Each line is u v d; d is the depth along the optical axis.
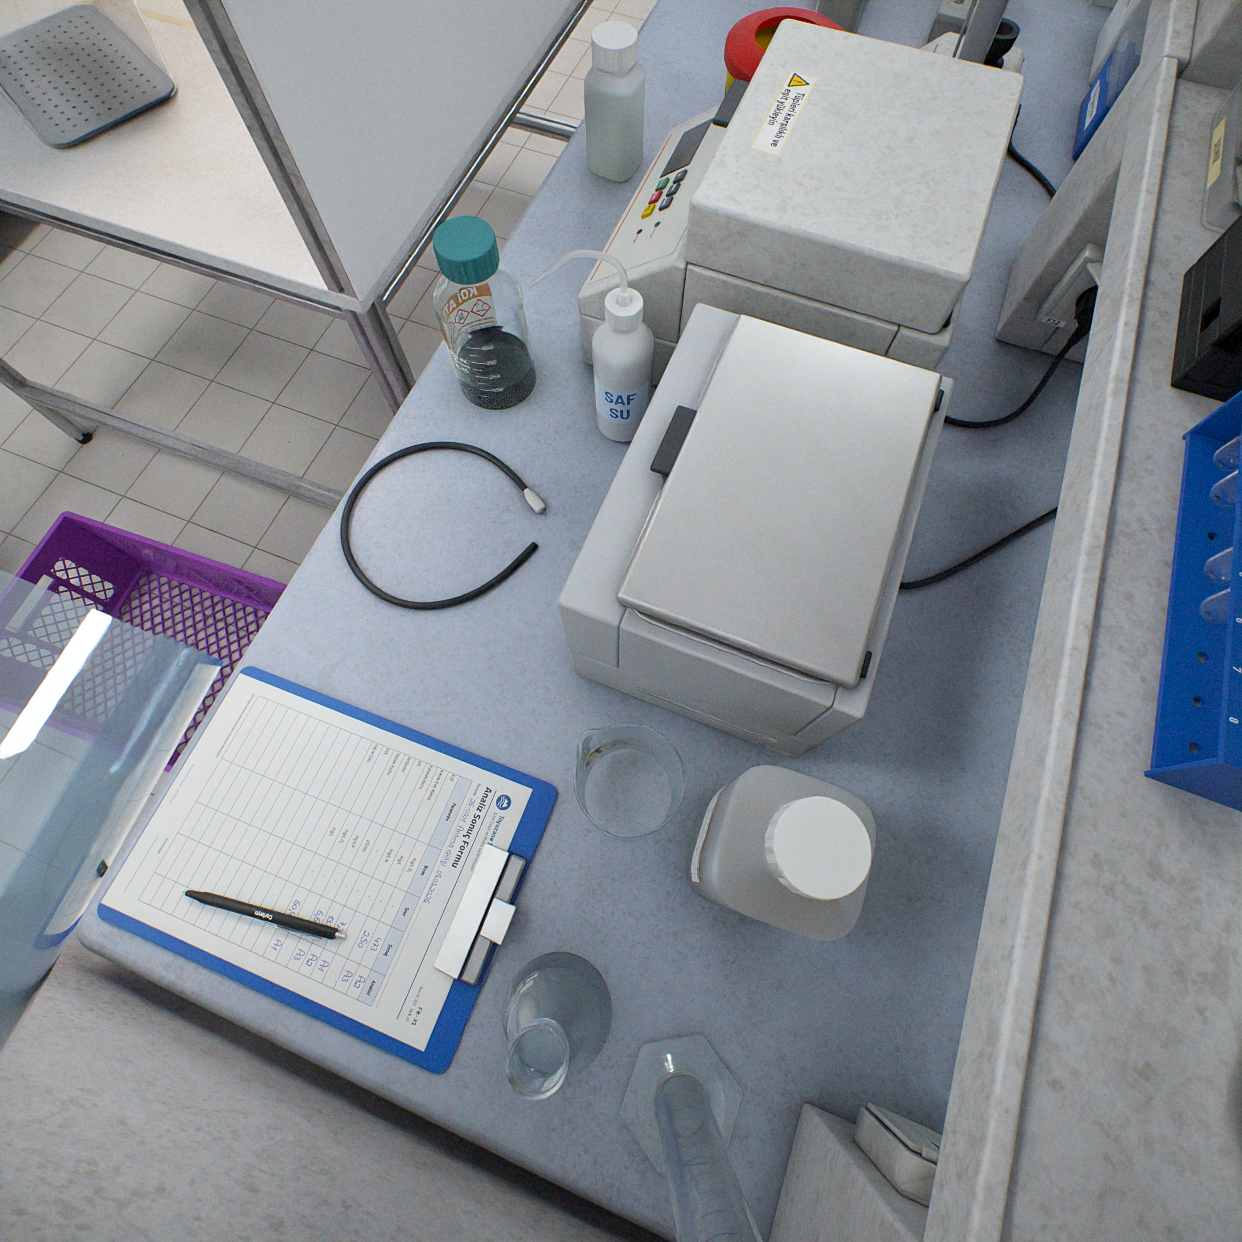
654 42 0.953
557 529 0.669
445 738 0.593
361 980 0.521
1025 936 0.282
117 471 1.730
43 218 0.859
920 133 0.548
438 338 1.892
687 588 0.431
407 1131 0.513
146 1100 0.418
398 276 0.823
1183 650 0.333
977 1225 0.247
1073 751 0.310
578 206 0.834
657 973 0.526
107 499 1.700
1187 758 0.314
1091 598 0.338
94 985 0.532
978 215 0.514
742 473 0.462
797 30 0.597
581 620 0.455
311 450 1.755
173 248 0.794
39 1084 0.392
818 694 0.421
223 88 0.883
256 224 0.793
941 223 0.511
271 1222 0.361
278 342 1.885
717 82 0.922
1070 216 0.643
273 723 0.594
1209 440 0.379
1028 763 0.324
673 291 0.597
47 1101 0.381
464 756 0.584
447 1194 0.454
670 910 0.543
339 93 0.617
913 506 0.470
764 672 0.426
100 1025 0.479
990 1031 0.277
